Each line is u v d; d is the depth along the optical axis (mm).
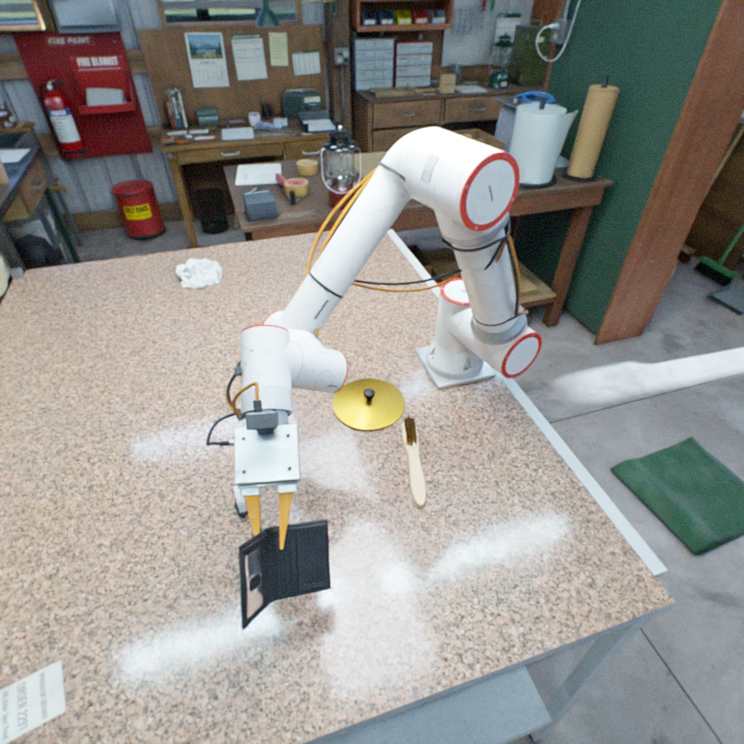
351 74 3805
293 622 782
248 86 3670
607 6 2281
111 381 1223
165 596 813
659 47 2072
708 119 2083
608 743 1391
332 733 678
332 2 3386
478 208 725
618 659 1558
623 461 2130
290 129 3549
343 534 902
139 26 3298
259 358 748
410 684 717
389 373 1252
